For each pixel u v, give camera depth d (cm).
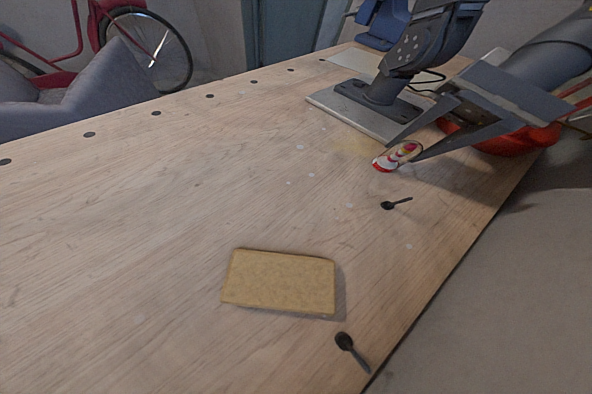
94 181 24.3
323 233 22.5
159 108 32.8
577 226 18.3
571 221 19.2
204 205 23.5
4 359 15.2
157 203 23.3
